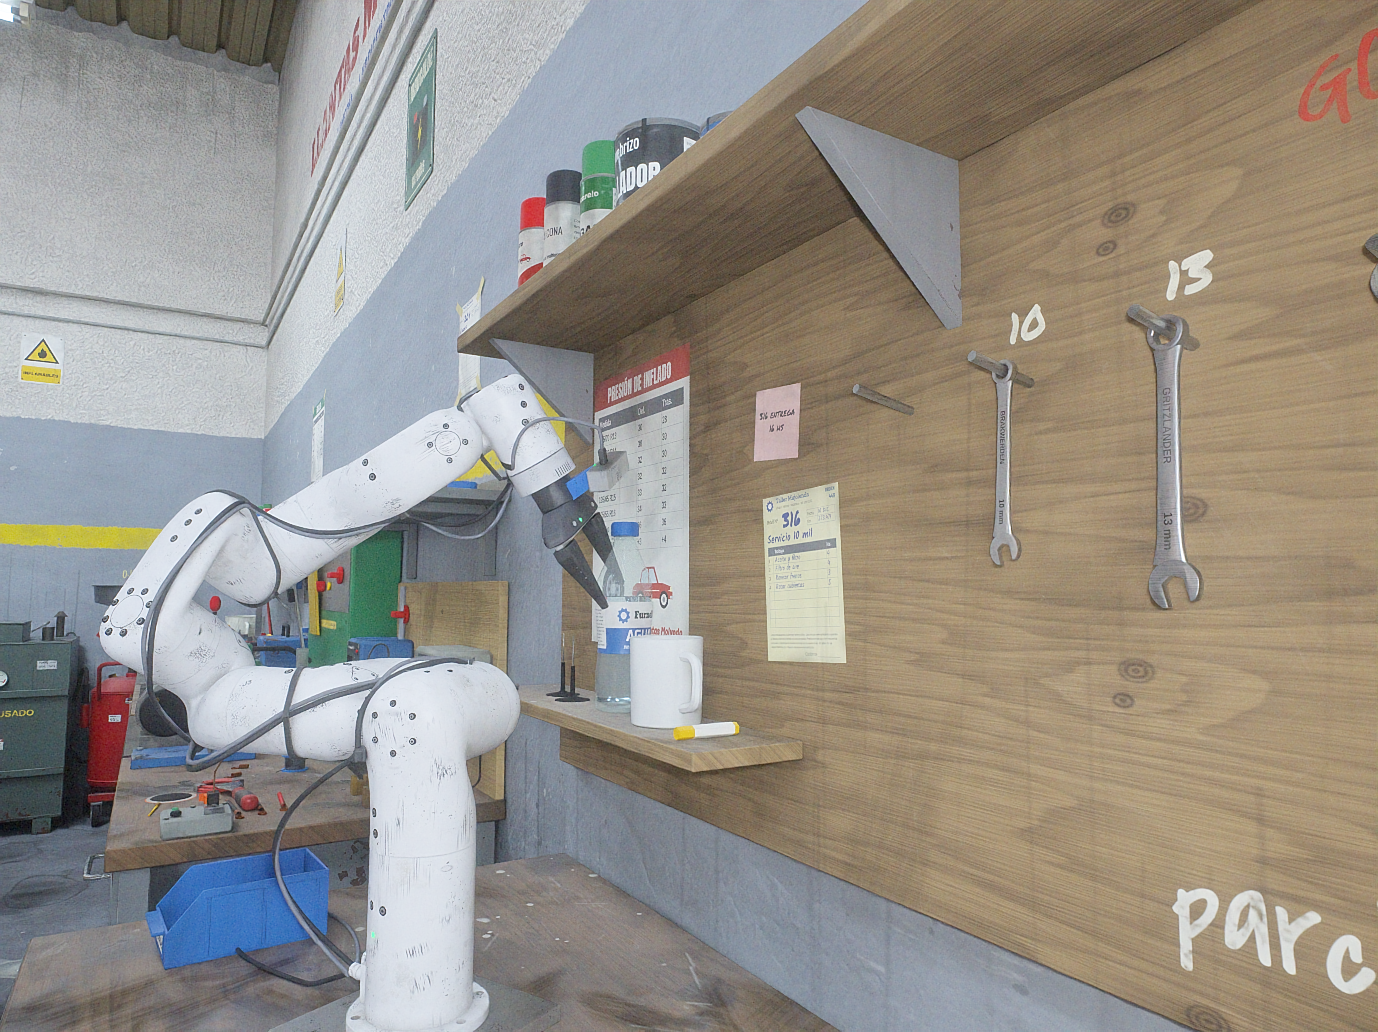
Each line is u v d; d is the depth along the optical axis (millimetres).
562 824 1393
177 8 5338
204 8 5289
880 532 782
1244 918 510
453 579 1961
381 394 2700
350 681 837
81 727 4769
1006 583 664
